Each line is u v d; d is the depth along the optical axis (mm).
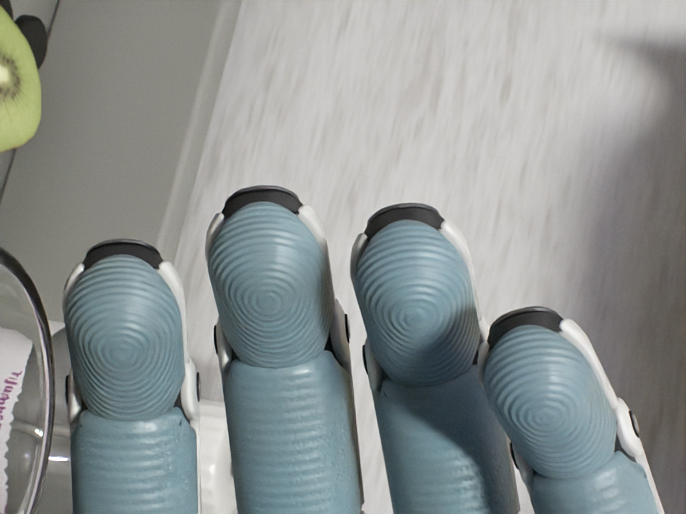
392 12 625
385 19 625
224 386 199
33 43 557
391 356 183
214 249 182
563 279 575
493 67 608
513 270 581
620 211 578
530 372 165
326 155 613
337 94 620
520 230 585
